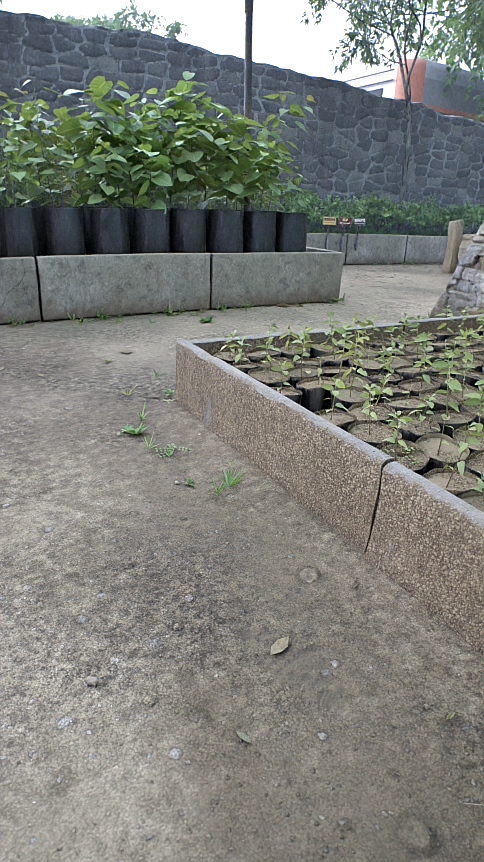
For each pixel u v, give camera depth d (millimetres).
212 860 597
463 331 2397
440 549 966
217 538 1212
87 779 684
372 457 1099
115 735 746
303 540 1209
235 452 1607
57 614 967
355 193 8193
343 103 7551
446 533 949
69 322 3281
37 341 2806
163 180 3414
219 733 756
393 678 857
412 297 4705
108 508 1312
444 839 624
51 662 865
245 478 1464
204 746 736
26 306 3192
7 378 2219
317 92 7301
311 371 1762
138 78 6178
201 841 617
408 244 7636
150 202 3813
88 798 660
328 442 1223
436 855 607
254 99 6925
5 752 713
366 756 728
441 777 700
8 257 3082
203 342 1953
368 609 1004
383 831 634
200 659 885
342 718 785
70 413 1887
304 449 1311
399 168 8407
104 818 638
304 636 940
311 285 4118
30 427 1760
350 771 707
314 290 4149
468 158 9032
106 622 956
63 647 896
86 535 1206
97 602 1003
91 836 617
